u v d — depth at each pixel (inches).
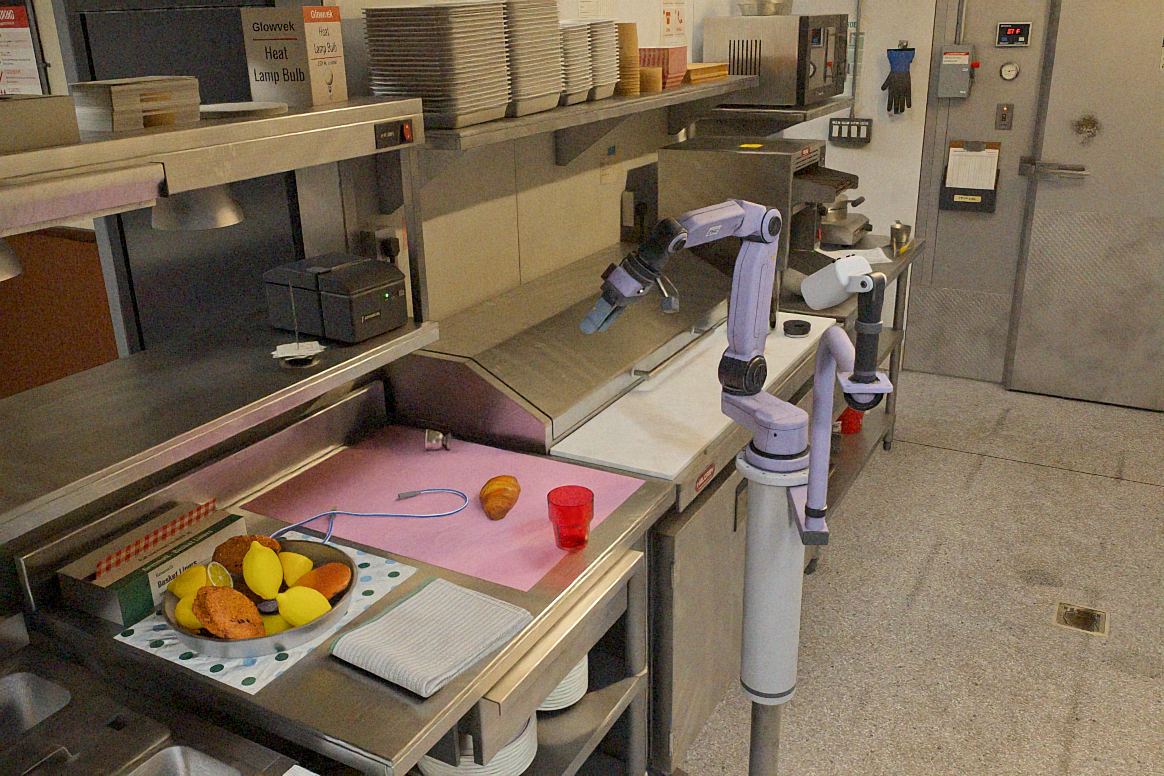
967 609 124.40
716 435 87.69
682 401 94.83
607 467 82.73
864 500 152.36
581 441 86.59
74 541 65.19
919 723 104.93
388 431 89.52
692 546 85.47
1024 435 173.63
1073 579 130.22
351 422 87.56
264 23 71.00
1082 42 169.01
